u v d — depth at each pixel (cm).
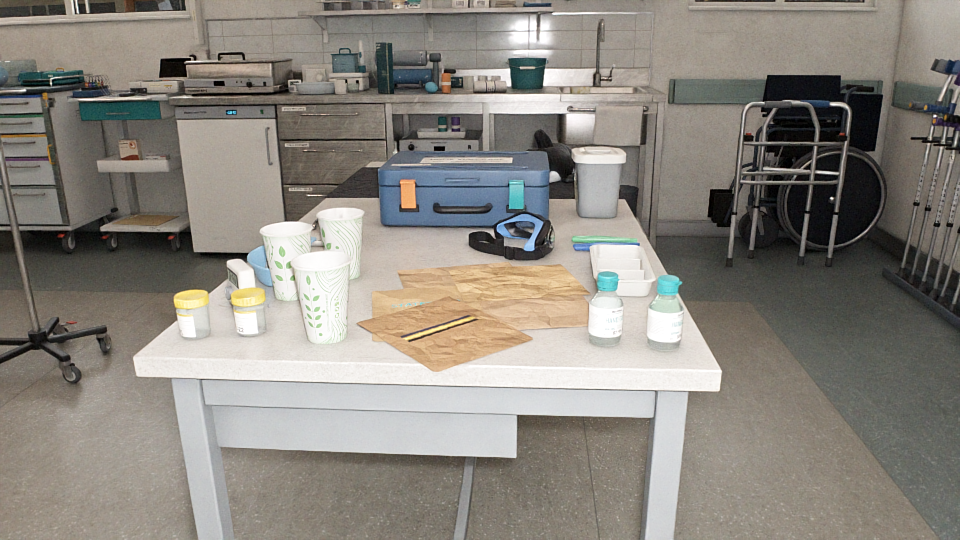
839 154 389.6
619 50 411.8
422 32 417.0
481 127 431.4
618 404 93.9
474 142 380.4
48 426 231.5
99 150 441.7
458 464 210.1
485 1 386.6
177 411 98.4
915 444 215.3
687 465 207.7
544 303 109.0
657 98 360.7
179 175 454.9
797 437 220.9
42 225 416.7
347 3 403.2
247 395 97.7
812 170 368.8
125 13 429.3
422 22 415.1
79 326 313.5
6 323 317.5
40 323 317.2
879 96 389.4
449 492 197.1
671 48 409.1
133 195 445.3
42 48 435.6
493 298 110.9
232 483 201.7
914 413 233.0
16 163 402.5
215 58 430.2
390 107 373.8
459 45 417.6
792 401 242.7
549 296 111.8
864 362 270.3
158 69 434.6
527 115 427.2
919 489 193.7
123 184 459.6
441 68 422.6
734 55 407.6
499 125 430.3
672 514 97.7
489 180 148.8
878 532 177.3
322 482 202.0
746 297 339.1
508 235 144.7
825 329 301.1
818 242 405.7
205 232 404.5
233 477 204.5
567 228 151.6
